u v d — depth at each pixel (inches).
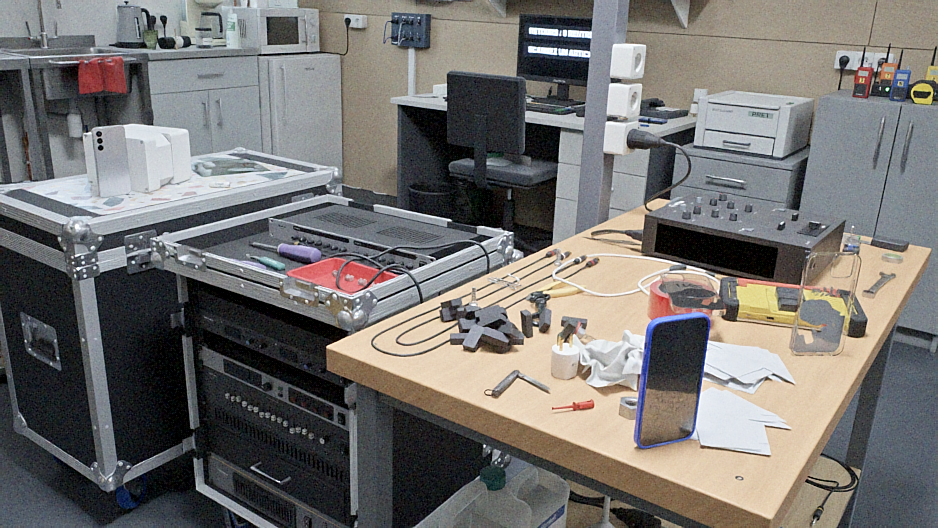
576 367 42.63
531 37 157.09
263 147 190.67
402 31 182.45
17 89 152.42
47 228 66.69
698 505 33.50
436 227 70.43
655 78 152.12
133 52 159.96
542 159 152.90
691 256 60.54
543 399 40.28
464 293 54.04
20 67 141.54
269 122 187.25
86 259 65.73
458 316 48.72
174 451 77.65
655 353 34.58
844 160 120.31
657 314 50.10
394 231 68.86
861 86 120.16
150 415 74.45
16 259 71.79
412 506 66.32
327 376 59.43
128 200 72.55
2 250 73.05
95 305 67.35
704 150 130.86
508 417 38.56
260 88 186.09
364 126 199.66
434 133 166.66
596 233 66.15
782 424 38.45
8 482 81.46
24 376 77.15
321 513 64.22
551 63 155.63
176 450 77.82
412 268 63.20
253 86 184.75
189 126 173.20
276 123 185.95
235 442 69.00
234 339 65.36
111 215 67.69
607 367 41.99
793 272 56.18
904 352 120.16
